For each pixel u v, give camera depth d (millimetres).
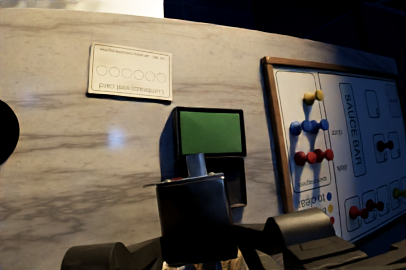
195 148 279
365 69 452
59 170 233
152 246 128
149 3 448
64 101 243
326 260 65
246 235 124
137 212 258
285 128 348
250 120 333
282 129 339
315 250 72
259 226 117
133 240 252
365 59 477
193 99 302
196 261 140
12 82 225
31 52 235
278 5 1630
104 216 244
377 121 453
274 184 335
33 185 222
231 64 333
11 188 214
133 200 258
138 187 262
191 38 313
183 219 143
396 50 823
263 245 101
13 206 212
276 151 339
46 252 218
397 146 476
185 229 143
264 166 332
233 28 343
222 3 1436
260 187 325
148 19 293
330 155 341
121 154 259
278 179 339
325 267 62
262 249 102
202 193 144
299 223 83
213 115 294
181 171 280
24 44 233
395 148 471
